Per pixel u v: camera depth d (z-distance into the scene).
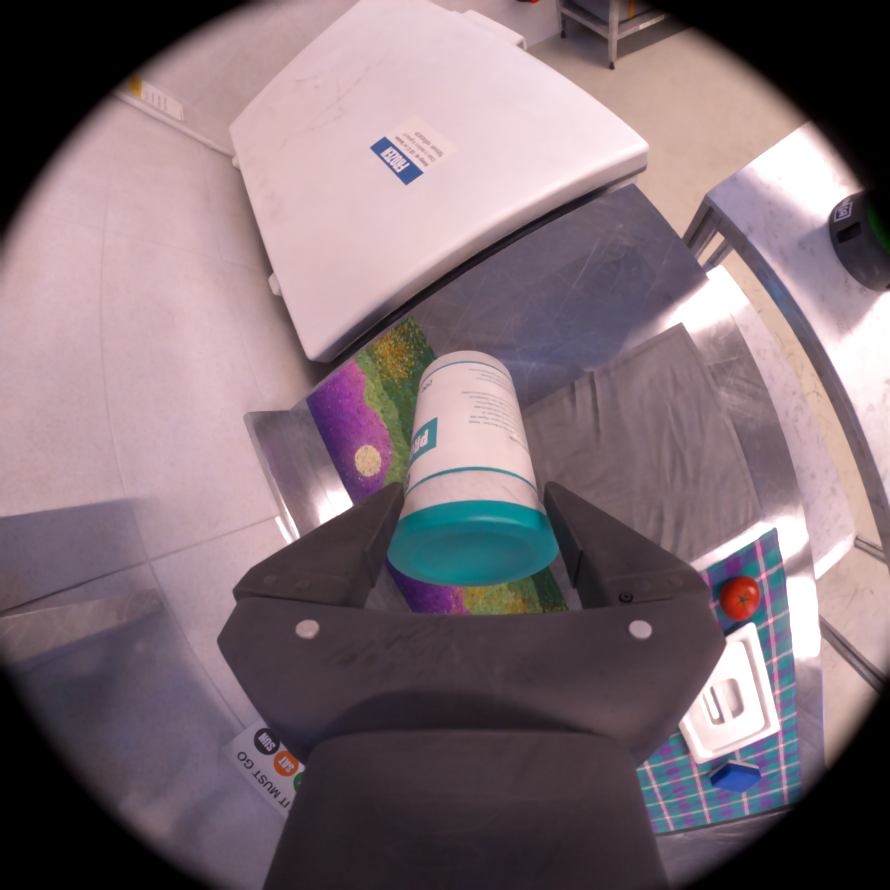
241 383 0.543
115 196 0.346
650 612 0.068
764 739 0.328
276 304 0.726
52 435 0.217
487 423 0.200
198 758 0.204
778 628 0.328
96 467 0.263
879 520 0.264
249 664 0.057
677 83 0.754
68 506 0.216
